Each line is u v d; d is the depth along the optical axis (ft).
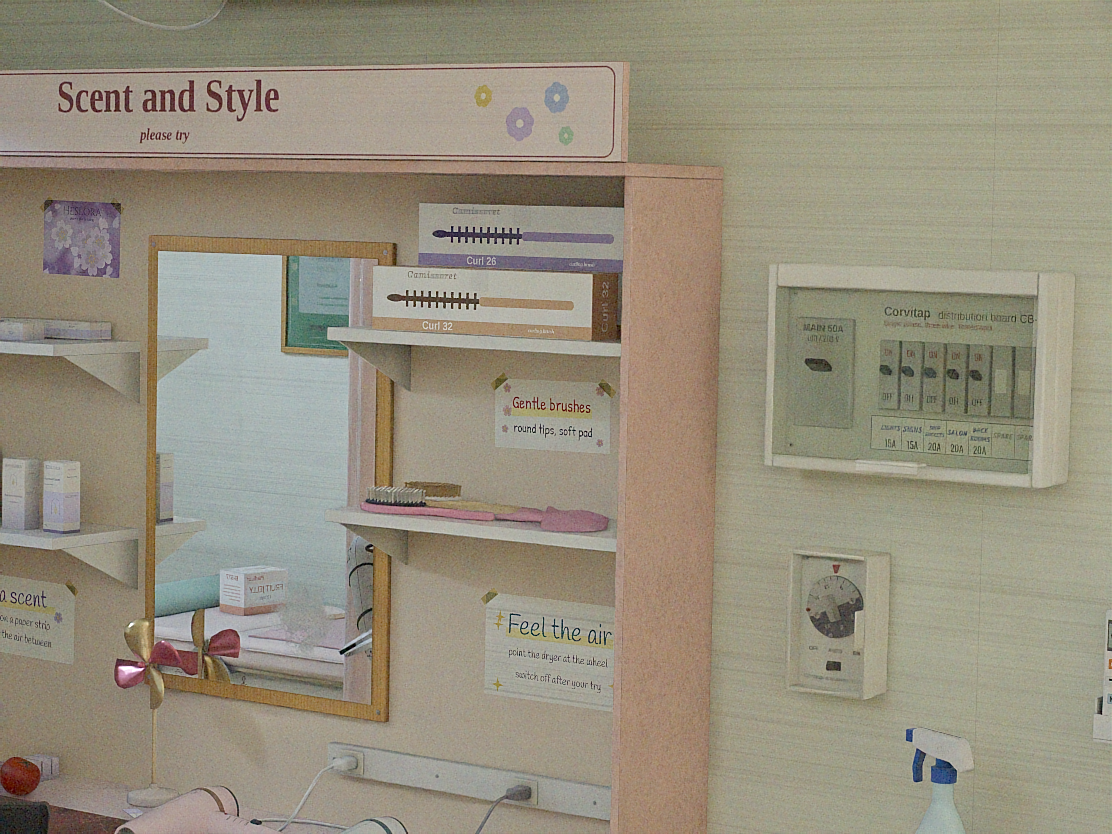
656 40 12.384
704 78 12.251
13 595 14.829
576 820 12.789
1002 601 11.552
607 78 11.537
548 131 11.723
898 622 11.838
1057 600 11.409
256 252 13.672
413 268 12.458
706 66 12.242
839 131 11.877
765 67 12.070
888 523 11.841
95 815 13.669
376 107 12.247
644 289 11.726
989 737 11.620
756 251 12.145
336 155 12.391
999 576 11.554
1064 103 11.276
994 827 11.629
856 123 11.828
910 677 11.819
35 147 13.467
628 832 11.887
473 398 13.002
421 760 13.215
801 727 12.141
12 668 14.865
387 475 13.272
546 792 12.802
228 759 14.007
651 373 11.814
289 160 12.584
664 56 12.365
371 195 13.288
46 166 13.467
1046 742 11.471
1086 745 11.369
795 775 12.171
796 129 11.998
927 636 11.762
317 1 13.491
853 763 12.001
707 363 12.197
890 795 11.905
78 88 13.281
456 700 13.153
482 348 12.178
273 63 13.672
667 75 12.361
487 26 12.914
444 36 13.061
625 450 11.693
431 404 13.146
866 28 11.777
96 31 14.346
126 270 14.234
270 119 12.601
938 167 11.616
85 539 13.958
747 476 12.232
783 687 12.183
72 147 13.324
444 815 13.231
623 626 11.752
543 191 12.709
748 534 12.245
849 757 12.011
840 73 11.860
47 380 14.601
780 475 12.135
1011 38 11.395
